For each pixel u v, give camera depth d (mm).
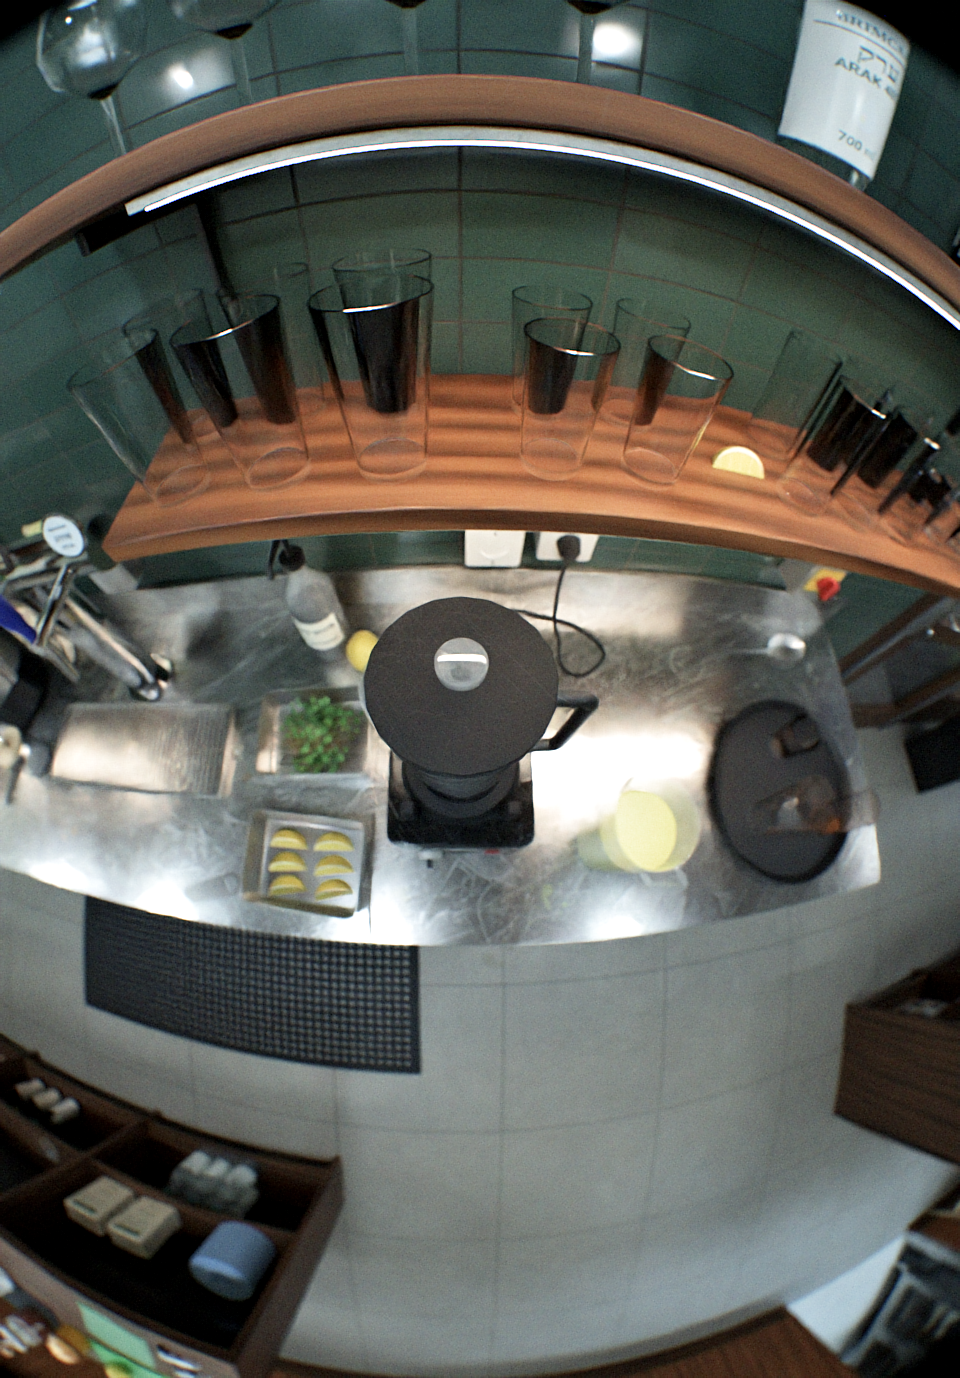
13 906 1351
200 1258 416
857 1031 1074
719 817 690
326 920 637
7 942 1276
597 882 657
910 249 72
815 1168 868
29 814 678
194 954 1363
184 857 666
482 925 636
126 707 761
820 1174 843
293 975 1346
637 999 1314
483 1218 961
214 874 658
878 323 243
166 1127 979
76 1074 1078
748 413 423
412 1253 874
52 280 205
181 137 65
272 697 739
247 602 826
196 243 238
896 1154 755
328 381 429
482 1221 954
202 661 807
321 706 729
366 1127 1134
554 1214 957
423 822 551
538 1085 1204
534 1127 1134
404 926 635
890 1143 806
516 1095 1190
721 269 264
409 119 83
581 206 234
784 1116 1034
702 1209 888
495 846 541
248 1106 1137
